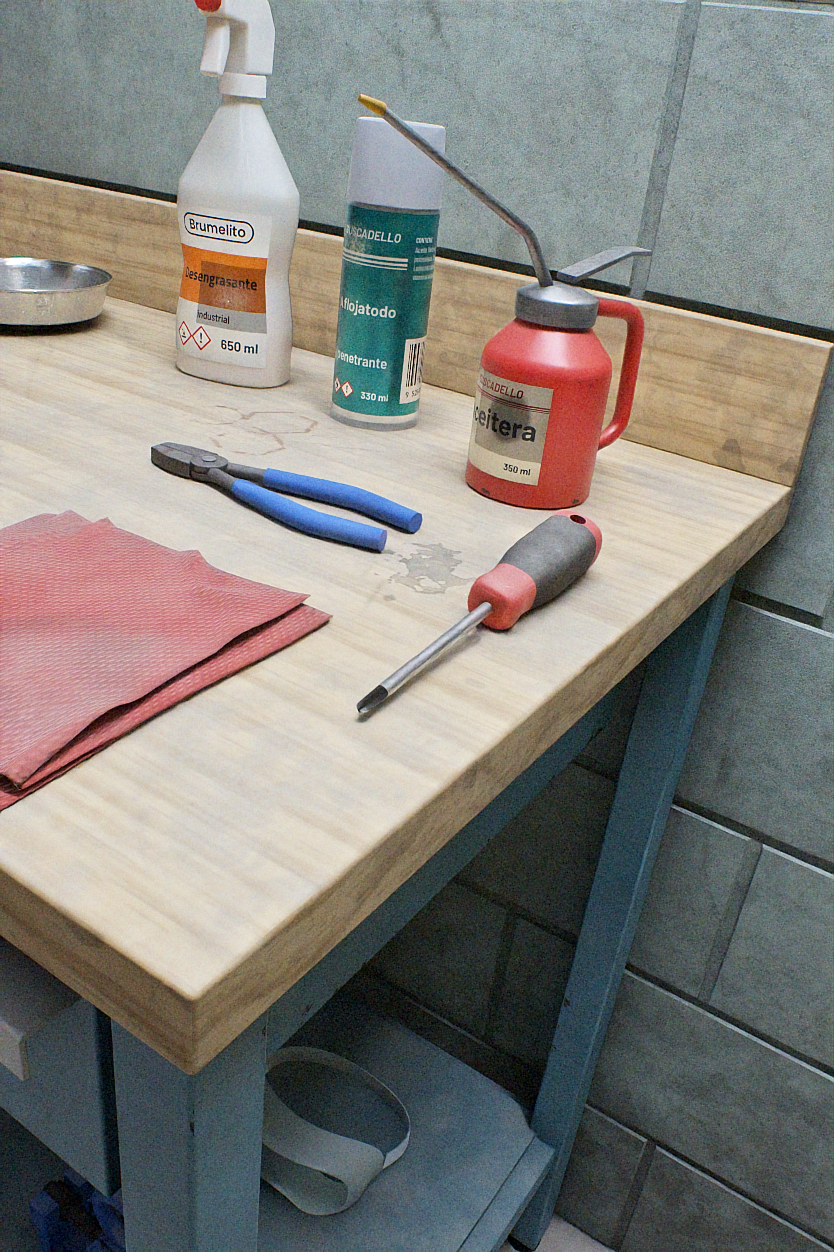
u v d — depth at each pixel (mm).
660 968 956
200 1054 289
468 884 1064
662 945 946
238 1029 303
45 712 370
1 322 848
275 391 793
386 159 649
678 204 716
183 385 781
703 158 696
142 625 432
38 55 1004
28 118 1041
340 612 481
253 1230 419
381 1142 1007
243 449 667
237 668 420
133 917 298
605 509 640
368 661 443
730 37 660
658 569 566
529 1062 1100
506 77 753
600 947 903
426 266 691
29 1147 960
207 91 906
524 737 426
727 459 737
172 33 906
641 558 577
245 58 702
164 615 442
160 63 924
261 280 758
